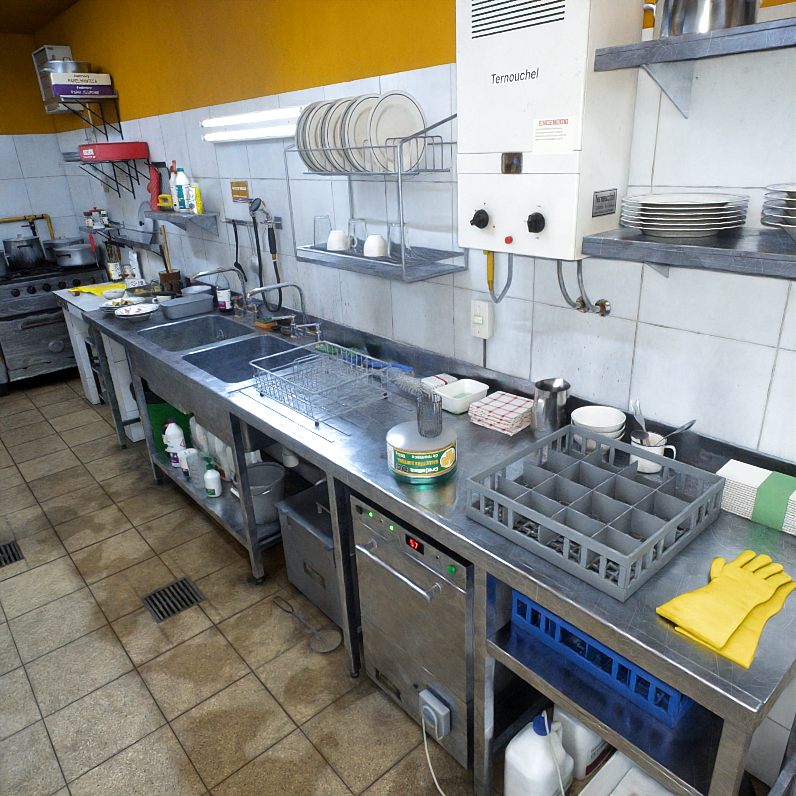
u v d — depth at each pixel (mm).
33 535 2948
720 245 1119
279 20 2346
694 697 974
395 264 1808
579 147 1316
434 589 1532
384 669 1906
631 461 1561
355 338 2537
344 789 1712
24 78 4842
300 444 1793
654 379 1571
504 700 1728
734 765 985
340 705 1969
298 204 2600
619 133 1396
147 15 3187
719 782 1017
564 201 1378
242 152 2834
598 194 1398
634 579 1134
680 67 1259
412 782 1721
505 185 1490
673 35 1098
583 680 1291
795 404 1332
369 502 1706
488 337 1940
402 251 1759
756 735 1641
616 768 1653
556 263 1697
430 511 1422
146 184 3857
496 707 1707
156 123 3476
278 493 2591
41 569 2699
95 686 2087
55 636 2316
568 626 1313
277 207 2737
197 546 2802
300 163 2502
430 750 1809
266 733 1887
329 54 2182
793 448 1361
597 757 1704
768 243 1115
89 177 4717
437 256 1911
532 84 1356
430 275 1856
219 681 2081
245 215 2984
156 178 3594
